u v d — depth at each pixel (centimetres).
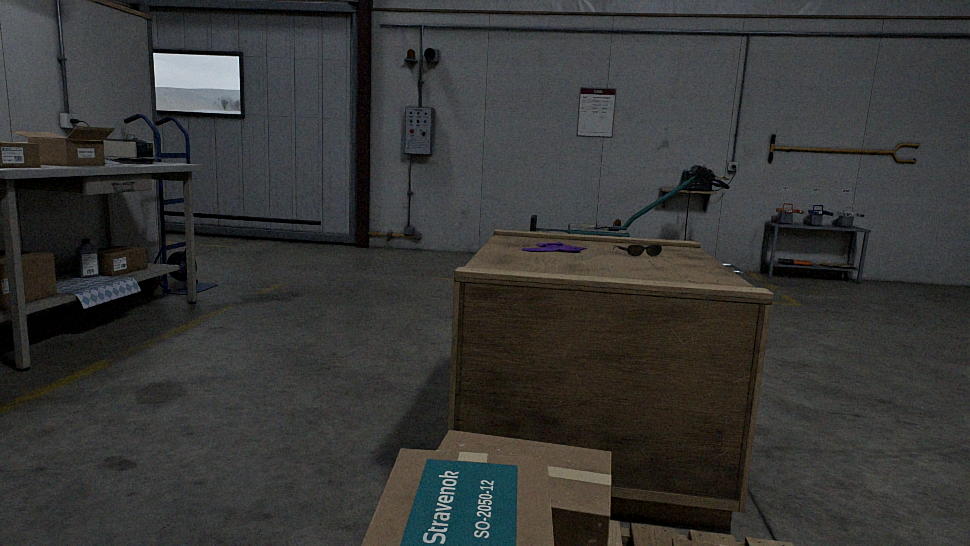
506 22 650.6
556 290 188.0
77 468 218.4
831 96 623.8
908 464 250.5
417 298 480.6
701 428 189.8
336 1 666.6
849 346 408.4
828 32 611.6
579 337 189.6
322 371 319.0
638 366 188.9
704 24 627.1
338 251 670.7
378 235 708.7
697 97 639.7
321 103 692.9
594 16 638.7
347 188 706.1
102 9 425.5
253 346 352.4
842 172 634.8
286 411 270.3
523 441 165.6
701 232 662.7
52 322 379.9
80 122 412.8
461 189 687.3
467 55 661.4
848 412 299.5
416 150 672.2
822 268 626.7
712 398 187.7
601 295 186.5
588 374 191.3
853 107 623.1
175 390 287.4
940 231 633.1
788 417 289.9
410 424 263.1
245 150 714.3
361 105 673.1
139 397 278.3
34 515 191.4
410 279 547.6
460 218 693.1
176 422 255.7
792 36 618.9
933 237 634.9
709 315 183.5
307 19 679.3
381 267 594.8
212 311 418.9
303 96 694.7
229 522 191.3
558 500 138.5
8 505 196.0
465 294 191.9
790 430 276.0
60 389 283.4
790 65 623.6
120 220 454.9
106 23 429.8
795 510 213.0
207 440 241.8
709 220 659.5
